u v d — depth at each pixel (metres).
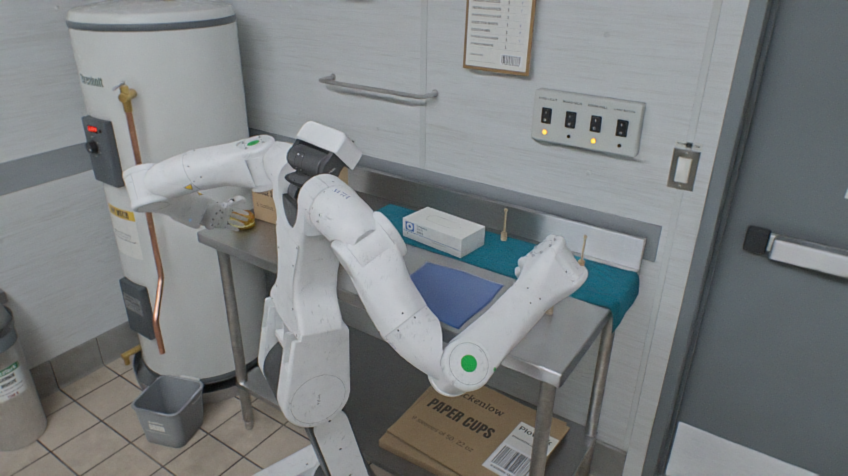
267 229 2.028
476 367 1.003
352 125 2.302
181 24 1.961
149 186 1.322
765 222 1.689
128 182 1.332
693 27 1.528
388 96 2.157
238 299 2.473
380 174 2.256
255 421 2.435
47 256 2.421
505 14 1.764
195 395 2.300
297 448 2.307
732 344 1.867
